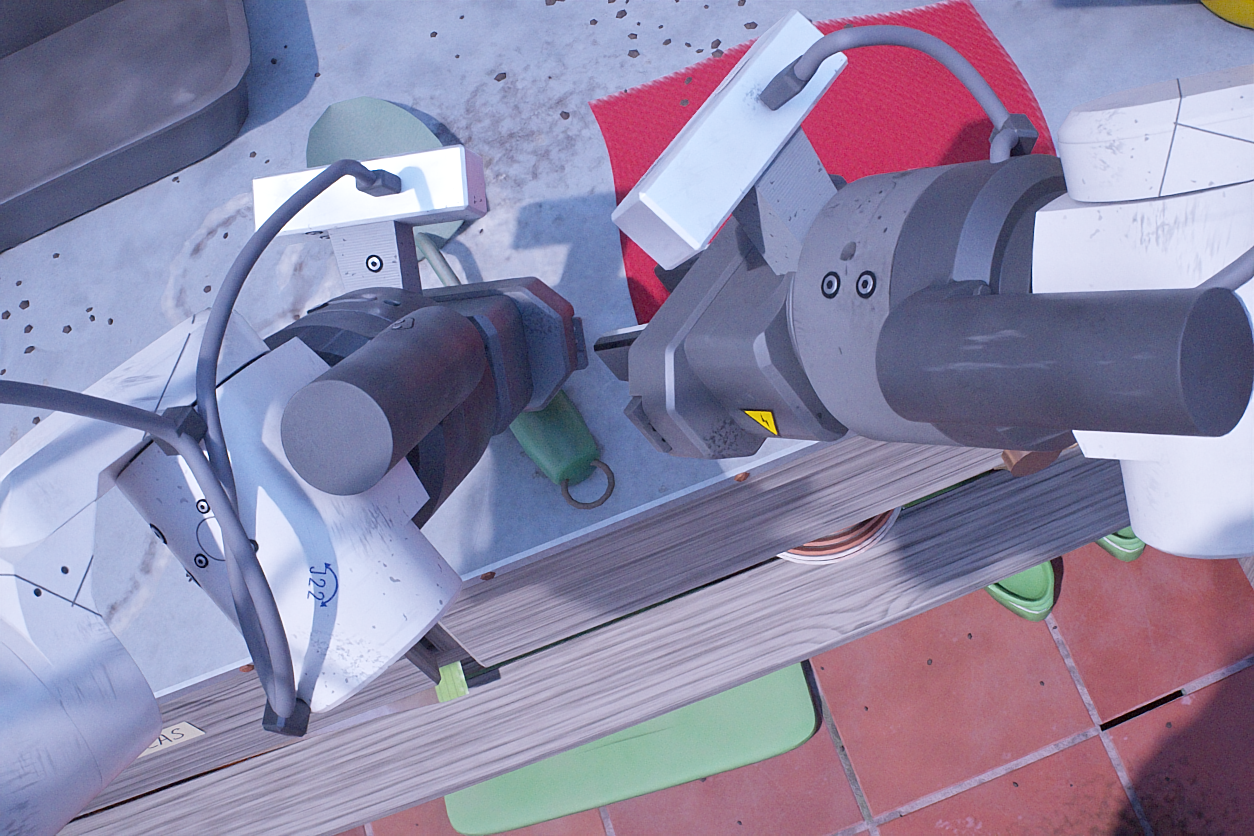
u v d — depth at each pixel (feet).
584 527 2.049
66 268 2.520
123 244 2.516
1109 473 3.773
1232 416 0.994
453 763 3.766
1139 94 1.133
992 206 1.230
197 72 2.678
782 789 4.460
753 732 4.492
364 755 3.827
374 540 1.345
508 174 2.395
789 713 4.499
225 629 2.089
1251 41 2.220
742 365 1.468
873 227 1.322
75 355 2.413
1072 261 1.134
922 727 4.461
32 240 2.577
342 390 1.238
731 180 1.333
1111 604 4.517
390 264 1.726
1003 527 3.766
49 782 1.092
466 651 2.614
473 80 2.520
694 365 1.536
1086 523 3.720
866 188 1.387
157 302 2.429
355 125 2.510
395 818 4.670
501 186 2.386
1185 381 0.953
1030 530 3.745
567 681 3.814
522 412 2.051
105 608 2.151
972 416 1.141
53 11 2.808
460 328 1.493
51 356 2.425
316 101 2.581
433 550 1.416
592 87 2.452
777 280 1.497
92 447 1.203
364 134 2.494
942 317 1.148
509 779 4.583
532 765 4.595
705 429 1.558
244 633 1.306
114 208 2.566
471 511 2.100
